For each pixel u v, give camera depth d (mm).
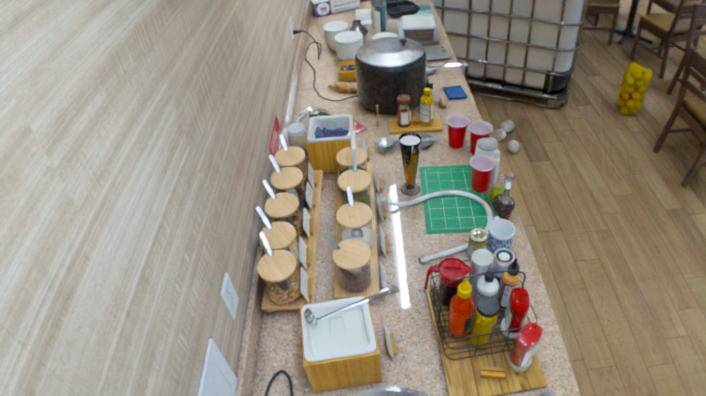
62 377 489
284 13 2218
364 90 2087
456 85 2252
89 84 596
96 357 566
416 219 1627
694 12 3186
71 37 551
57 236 513
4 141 429
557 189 2971
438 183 1752
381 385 1191
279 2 2096
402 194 1728
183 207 909
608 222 2717
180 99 922
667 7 4261
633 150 3202
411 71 1977
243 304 1261
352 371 1125
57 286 504
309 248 1459
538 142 3354
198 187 998
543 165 3159
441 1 3514
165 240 816
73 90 558
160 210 805
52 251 501
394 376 1206
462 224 1587
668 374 1965
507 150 3313
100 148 621
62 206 527
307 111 2128
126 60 702
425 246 1533
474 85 3838
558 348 1214
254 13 1597
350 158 1629
